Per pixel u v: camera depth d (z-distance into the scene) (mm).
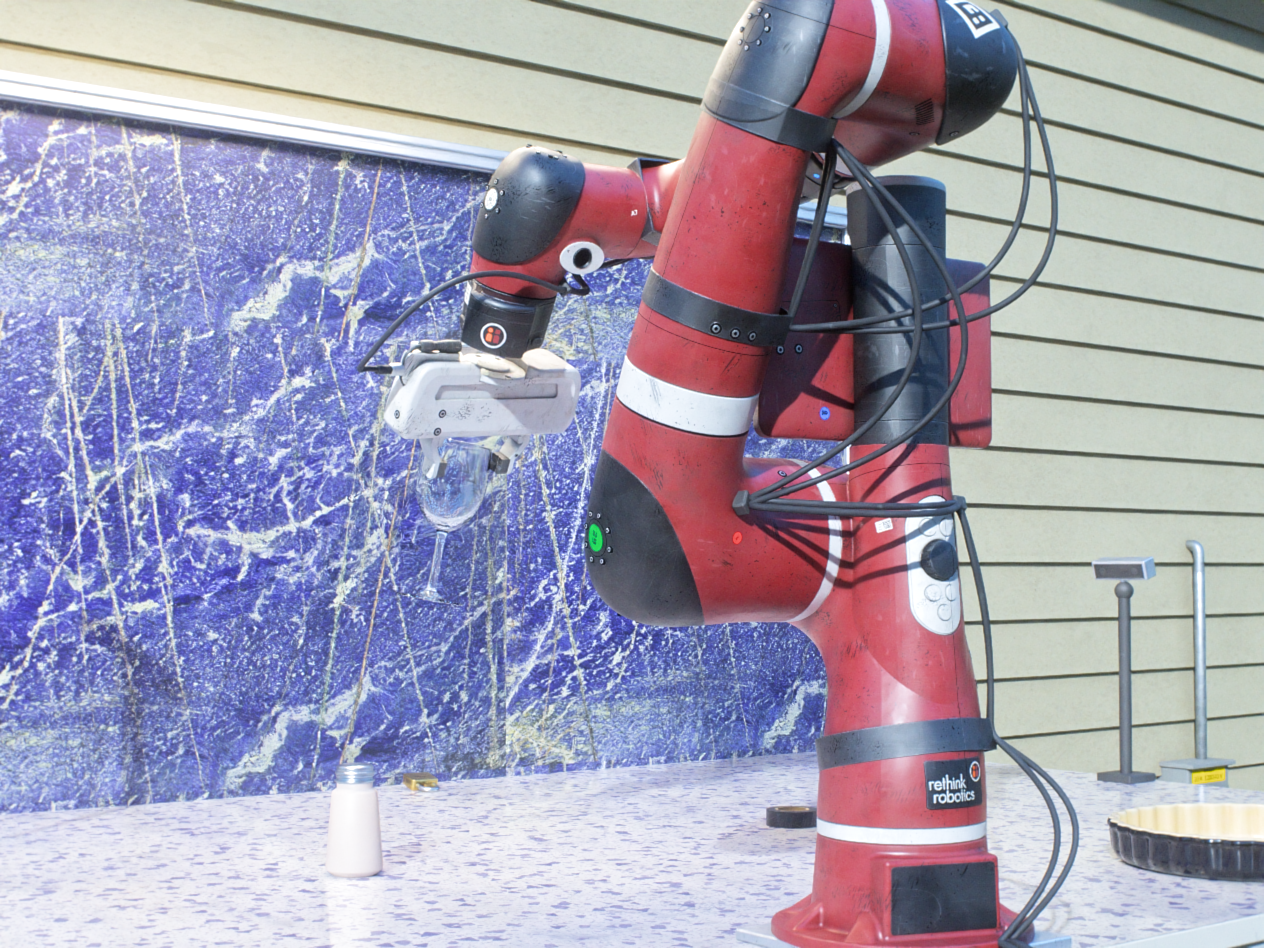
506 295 1593
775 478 1408
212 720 2330
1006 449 3510
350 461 2470
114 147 2285
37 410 2210
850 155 1293
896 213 1409
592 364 2725
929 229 1414
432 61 2729
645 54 2985
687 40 3049
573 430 2698
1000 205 3520
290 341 2423
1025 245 3568
